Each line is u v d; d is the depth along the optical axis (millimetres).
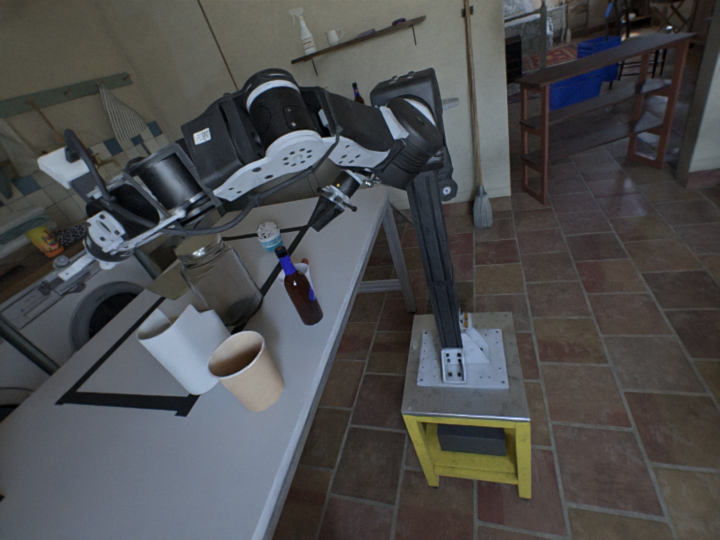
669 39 1954
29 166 1873
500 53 1927
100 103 2327
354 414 1480
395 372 1597
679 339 1351
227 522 550
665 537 923
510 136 3599
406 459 1271
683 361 1278
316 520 1190
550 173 2718
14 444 833
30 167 1876
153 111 2698
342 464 1321
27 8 1986
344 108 379
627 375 1294
